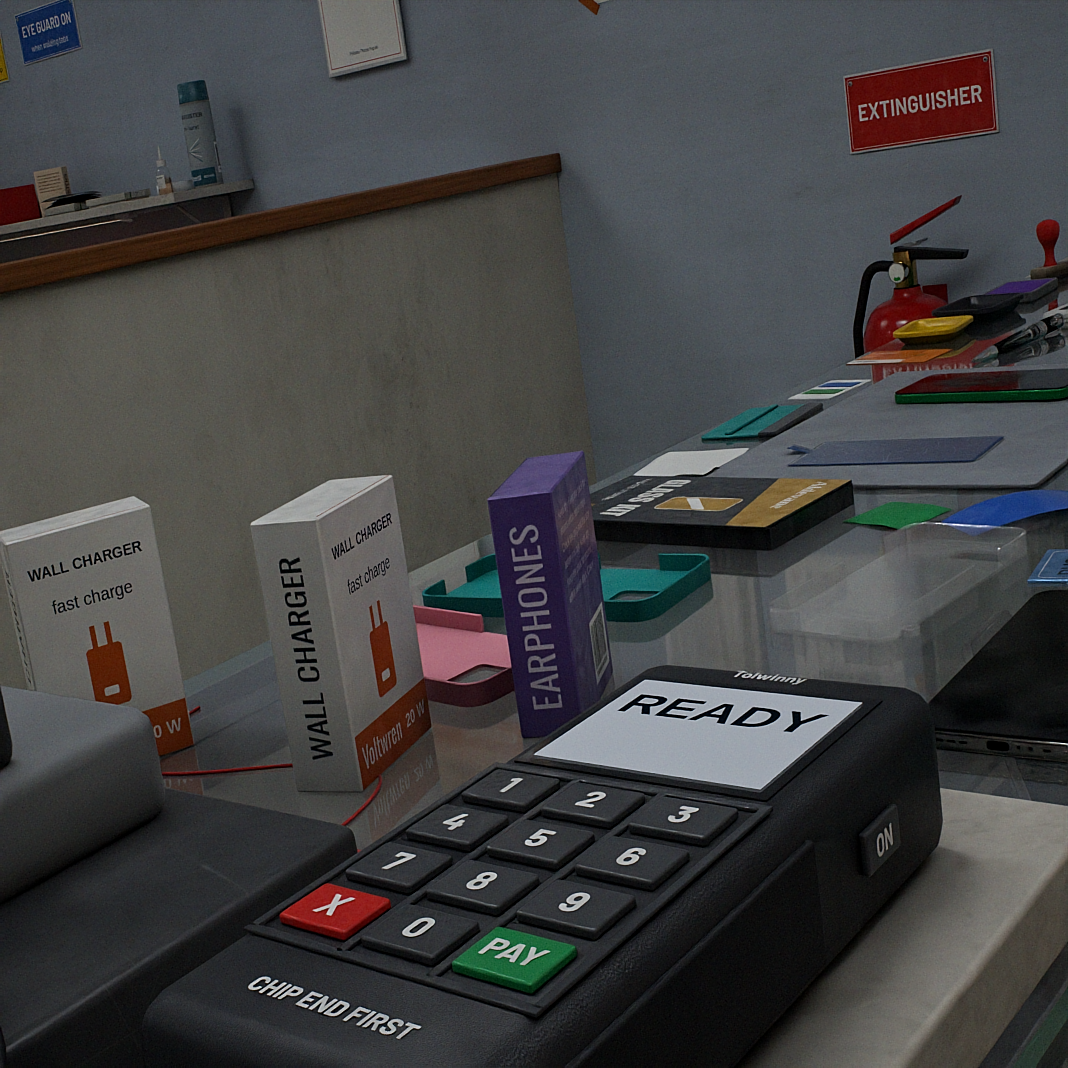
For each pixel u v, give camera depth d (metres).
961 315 1.549
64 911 0.469
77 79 3.613
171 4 3.344
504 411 2.693
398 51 2.947
